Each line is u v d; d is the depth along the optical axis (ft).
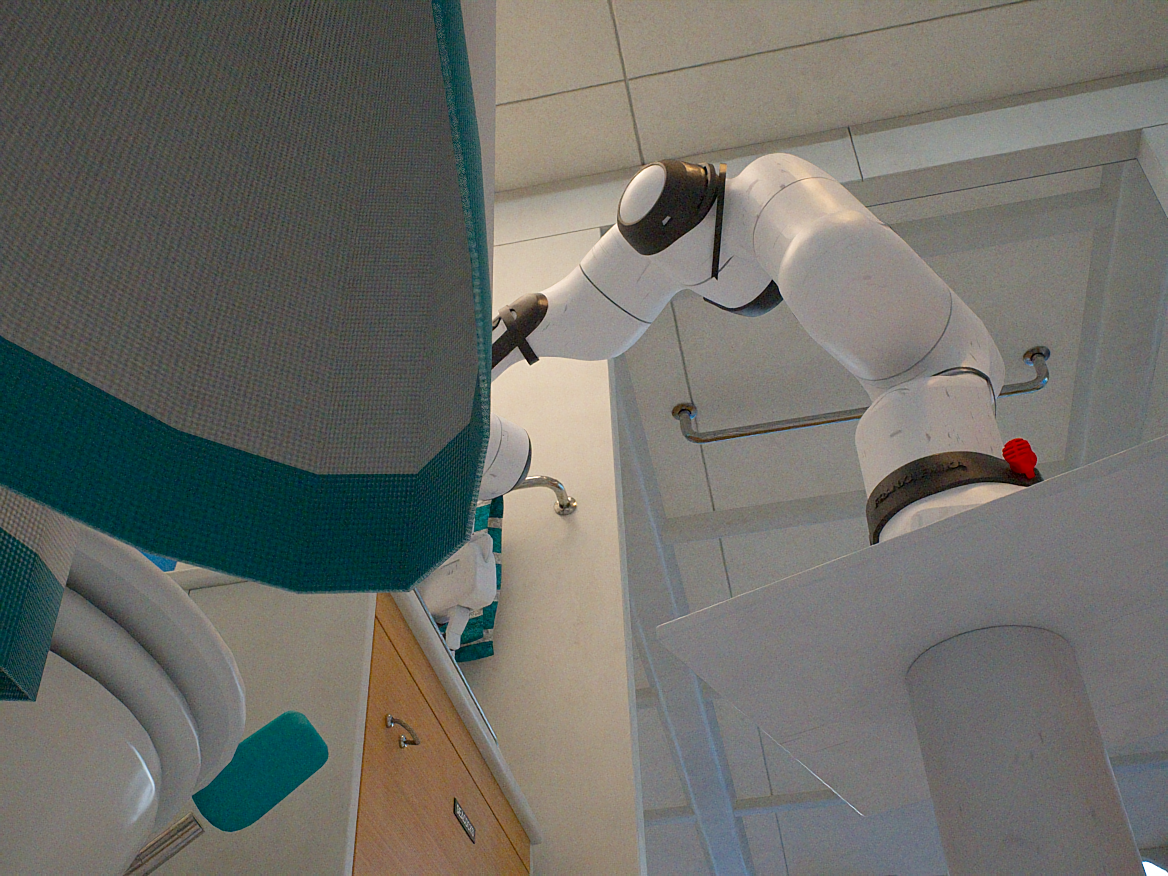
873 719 3.079
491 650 5.450
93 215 0.557
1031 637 2.757
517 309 4.808
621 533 5.919
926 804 14.198
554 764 5.153
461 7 0.395
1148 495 2.437
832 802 13.907
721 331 8.573
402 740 3.376
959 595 2.681
